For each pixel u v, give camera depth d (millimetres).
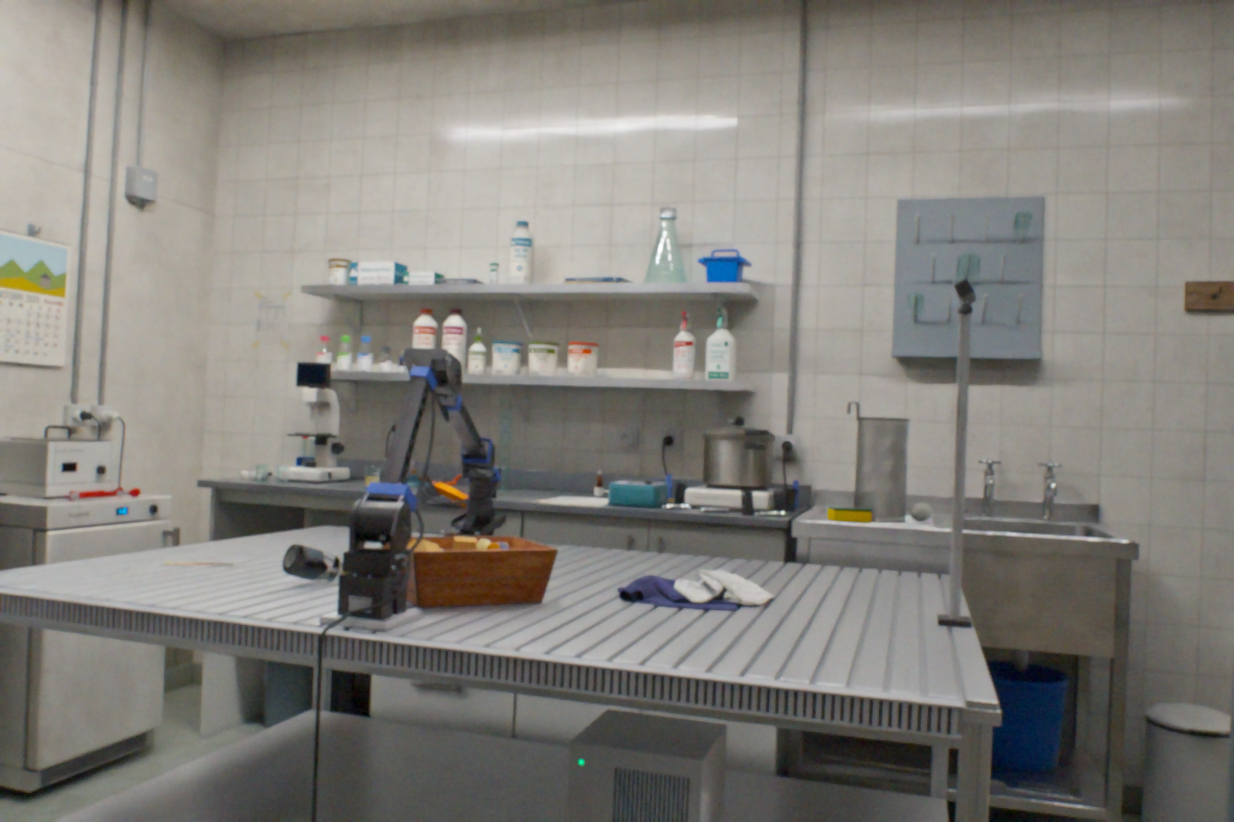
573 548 2808
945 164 3262
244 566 2185
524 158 3713
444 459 3769
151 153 3766
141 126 3687
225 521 3463
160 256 3835
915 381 3268
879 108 3332
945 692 1334
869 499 2869
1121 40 3112
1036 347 3149
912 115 3299
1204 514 2999
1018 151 3195
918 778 2714
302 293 3982
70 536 2829
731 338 3314
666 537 2906
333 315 3936
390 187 3879
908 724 1300
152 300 3803
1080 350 3121
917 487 3255
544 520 3021
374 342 3876
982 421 3202
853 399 3326
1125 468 3070
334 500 3298
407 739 2778
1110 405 3089
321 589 1937
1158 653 3024
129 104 3649
